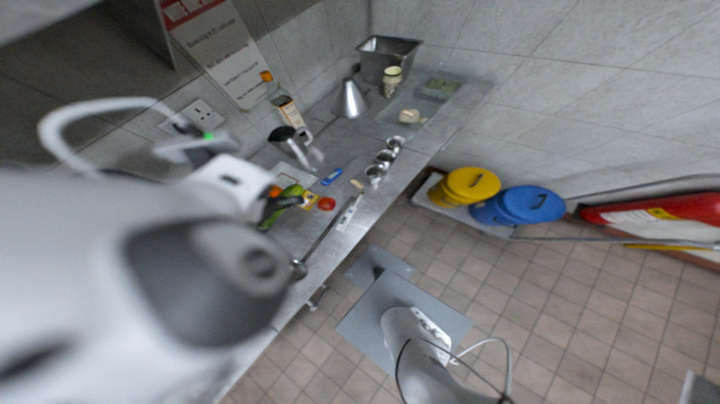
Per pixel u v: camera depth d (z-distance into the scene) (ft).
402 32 2.191
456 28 1.914
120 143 1.273
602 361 2.970
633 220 2.620
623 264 3.478
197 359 0.189
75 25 0.875
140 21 0.847
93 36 0.929
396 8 2.005
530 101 2.206
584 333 3.142
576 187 3.053
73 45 0.904
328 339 3.624
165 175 1.641
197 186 0.420
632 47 1.486
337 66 2.368
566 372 2.973
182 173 1.747
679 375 2.793
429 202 3.947
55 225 0.176
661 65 1.498
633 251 3.543
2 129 0.908
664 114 1.752
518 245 3.869
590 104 1.954
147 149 1.413
